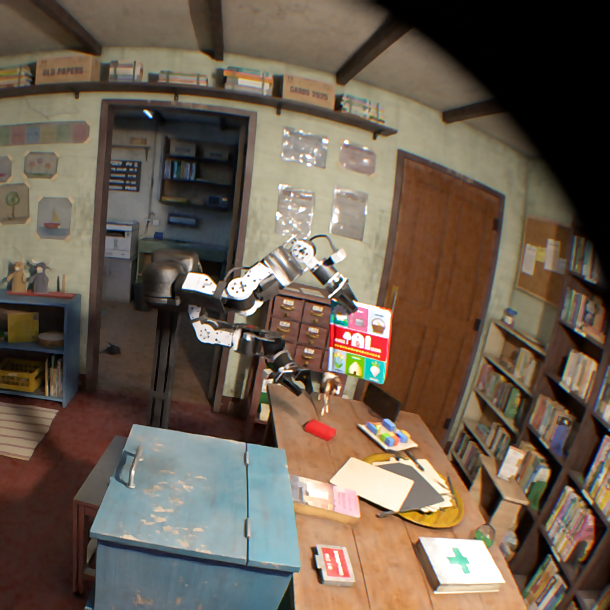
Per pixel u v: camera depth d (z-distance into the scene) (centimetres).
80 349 316.7
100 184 254.8
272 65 190.7
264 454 104.4
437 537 101.0
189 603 84.7
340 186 223.0
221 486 92.8
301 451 133.9
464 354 250.8
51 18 142.7
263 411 270.2
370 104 173.2
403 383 274.8
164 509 85.6
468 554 90.2
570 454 135.0
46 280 280.2
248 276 101.8
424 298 242.3
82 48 205.8
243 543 78.7
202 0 122.4
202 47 189.2
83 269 287.2
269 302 235.5
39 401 314.5
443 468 131.5
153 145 489.3
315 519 106.6
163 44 192.1
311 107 185.3
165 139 462.9
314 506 106.4
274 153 223.0
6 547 195.6
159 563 80.8
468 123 166.6
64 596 175.3
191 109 218.7
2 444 264.3
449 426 279.0
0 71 204.1
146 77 212.0
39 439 270.8
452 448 281.4
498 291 221.0
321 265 100.0
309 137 211.4
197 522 82.9
